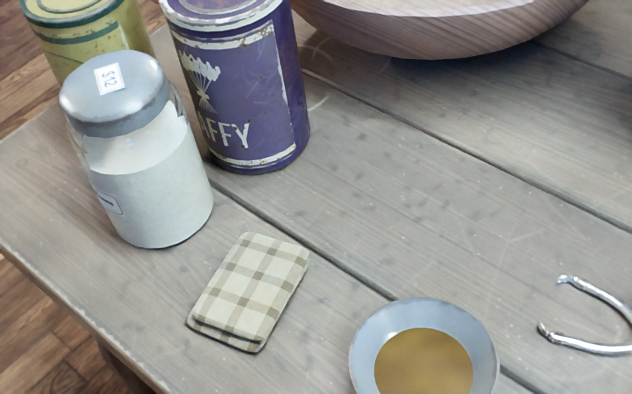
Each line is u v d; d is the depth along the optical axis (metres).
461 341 0.463
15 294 1.323
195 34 0.490
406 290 0.506
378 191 0.567
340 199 0.566
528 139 0.583
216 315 0.487
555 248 0.514
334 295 0.510
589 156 0.564
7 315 1.295
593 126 0.584
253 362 0.483
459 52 0.566
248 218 0.564
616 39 0.648
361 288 0.511
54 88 1.695
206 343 0.497
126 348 0.501
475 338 0.456
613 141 0.572
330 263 0.528
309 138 0.613
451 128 0.601
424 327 0.474
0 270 1.363
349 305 0.503
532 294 0.493
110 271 0.546
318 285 0.517
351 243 0.537
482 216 0.540
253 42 0.496
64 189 0.607
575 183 0.549
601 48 0.643
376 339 0.467
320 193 0.572
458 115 0.610
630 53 0.635
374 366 0.460
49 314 1.286
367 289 0.510
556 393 0.446
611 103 0.598
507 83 0.628
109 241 0.565
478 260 0.515
